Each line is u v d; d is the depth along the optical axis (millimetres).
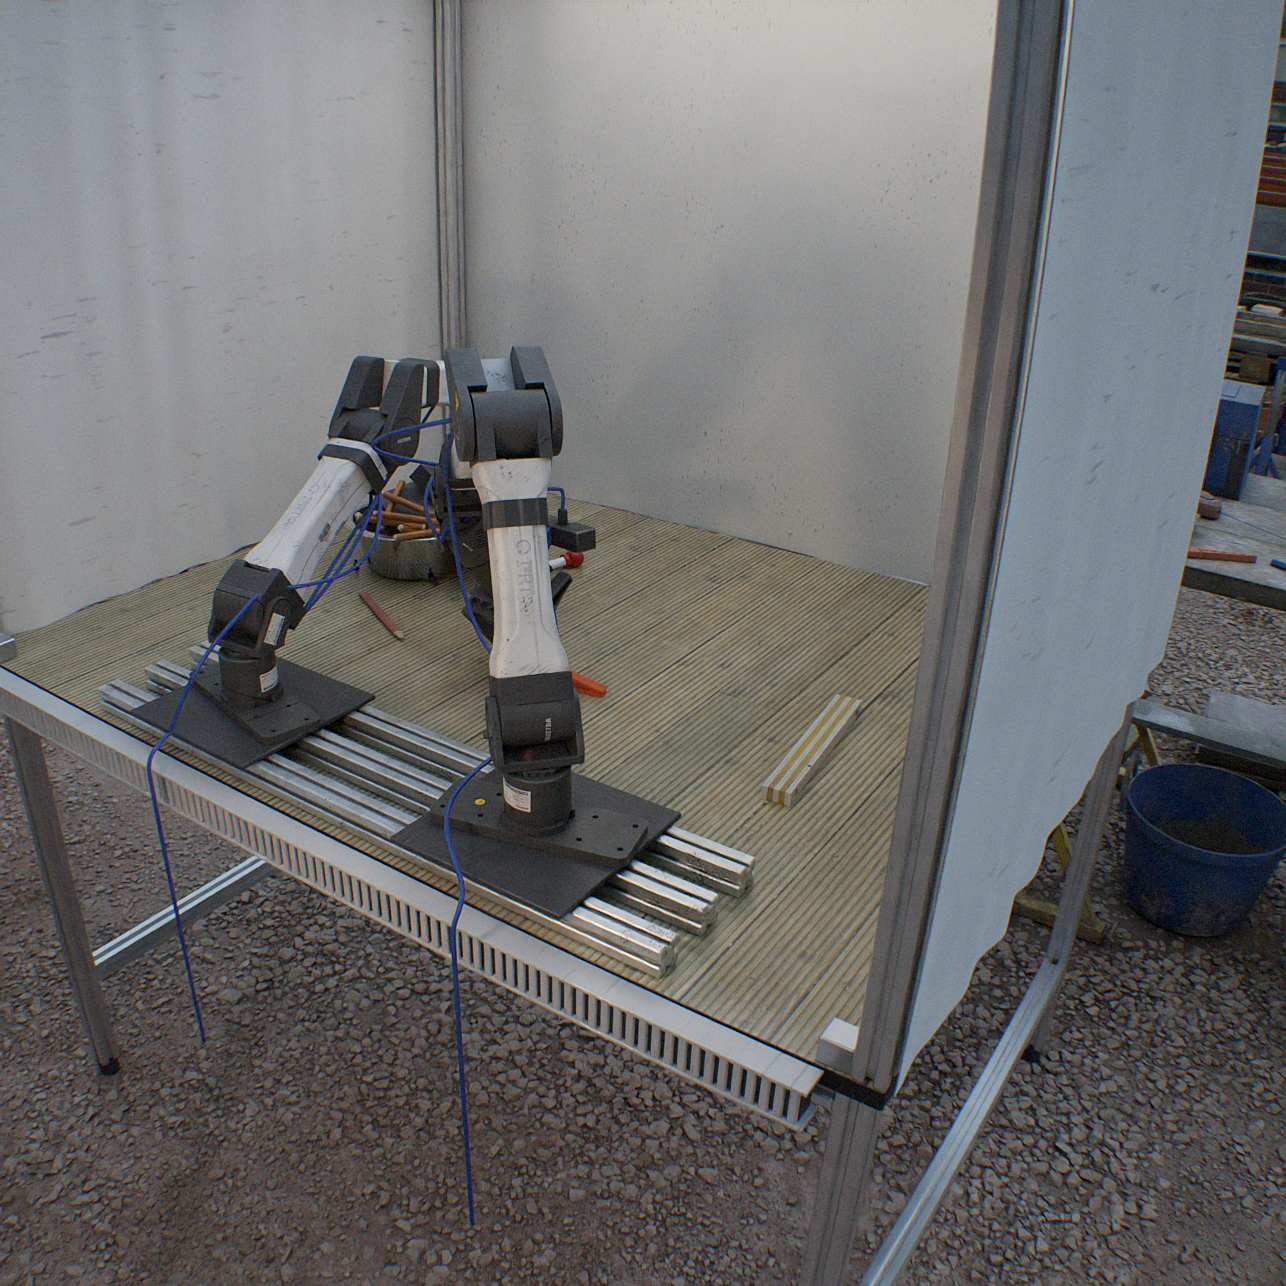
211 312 1688
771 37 1602
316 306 1845
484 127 1932
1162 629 1495
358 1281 1514
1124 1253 1541
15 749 1570
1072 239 652
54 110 1393
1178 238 952
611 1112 1812
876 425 1727
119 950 1792
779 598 1712
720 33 1643
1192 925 2163
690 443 1927
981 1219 1611
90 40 1404
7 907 2207
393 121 1864
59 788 2610
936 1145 1740
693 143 1732
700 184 1751
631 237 1852
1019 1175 1688
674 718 1384
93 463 1595
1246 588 1784
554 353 2016
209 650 1209
